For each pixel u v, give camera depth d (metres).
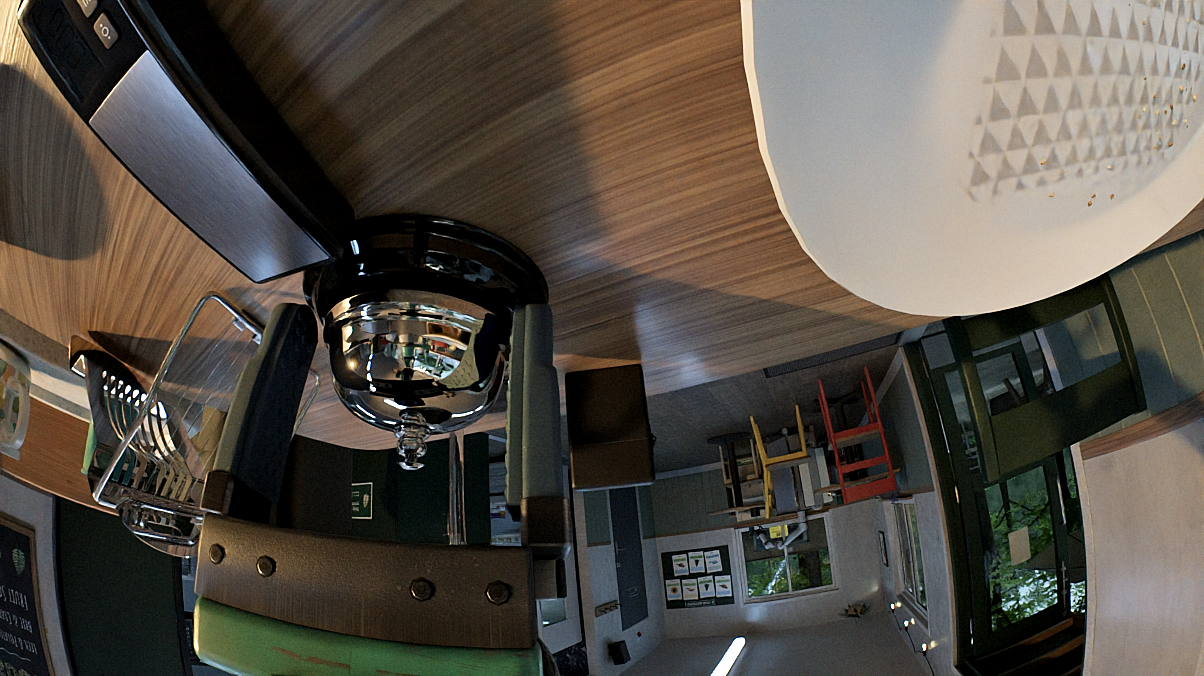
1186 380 0.260
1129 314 0.429
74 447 0.291
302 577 0.062
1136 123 0.050
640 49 0.069
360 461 2.247
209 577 0.054
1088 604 0.503
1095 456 0.582
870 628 3.674
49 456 0.232
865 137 0.074
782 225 0.121
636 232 0.121
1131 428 0.439
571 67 0.072
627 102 0.080
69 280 0.076
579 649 3.734
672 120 0.085
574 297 0.150
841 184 0.084
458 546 0.073
